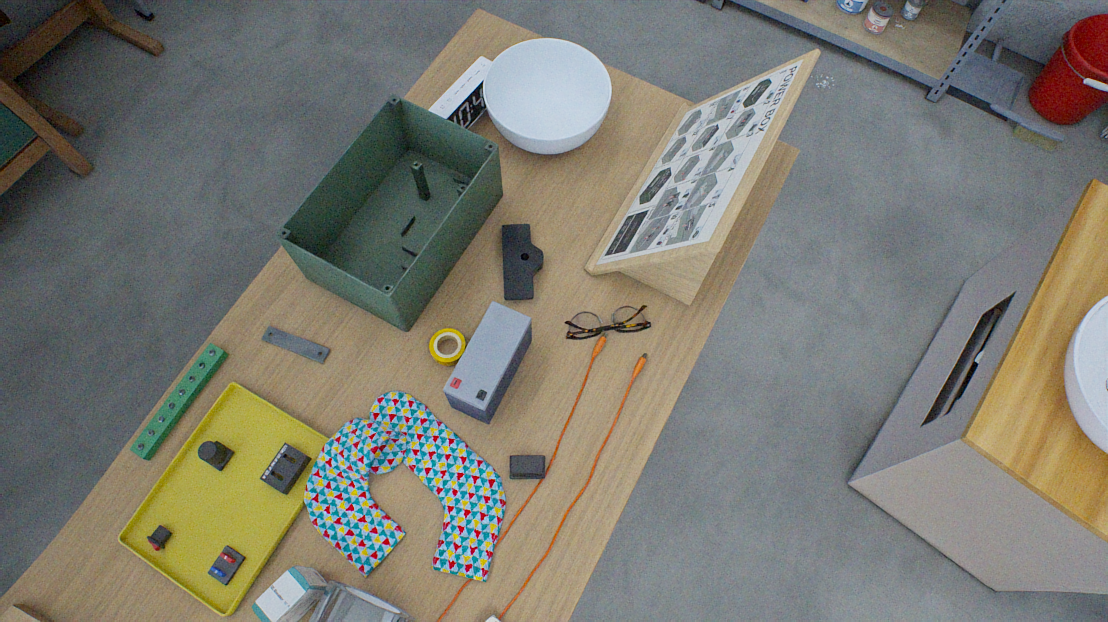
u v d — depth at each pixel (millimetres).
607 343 1057
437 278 1057
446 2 2486
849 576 1725
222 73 2326
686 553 1738
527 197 1161
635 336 1064
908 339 1998
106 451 1791
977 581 1723
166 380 1878
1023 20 2380
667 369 1043
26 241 2041
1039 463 1277
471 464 967
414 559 922
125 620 874
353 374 1025
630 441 996
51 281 1989
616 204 1161
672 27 2469
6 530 1700
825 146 2273
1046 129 2267
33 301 1960
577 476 973
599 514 953
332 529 926
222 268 2024
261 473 958
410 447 975
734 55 2424
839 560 1740
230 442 974
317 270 1001
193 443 969
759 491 1807
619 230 1114
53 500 1733
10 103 1822
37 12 2286
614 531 1754
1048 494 1253
